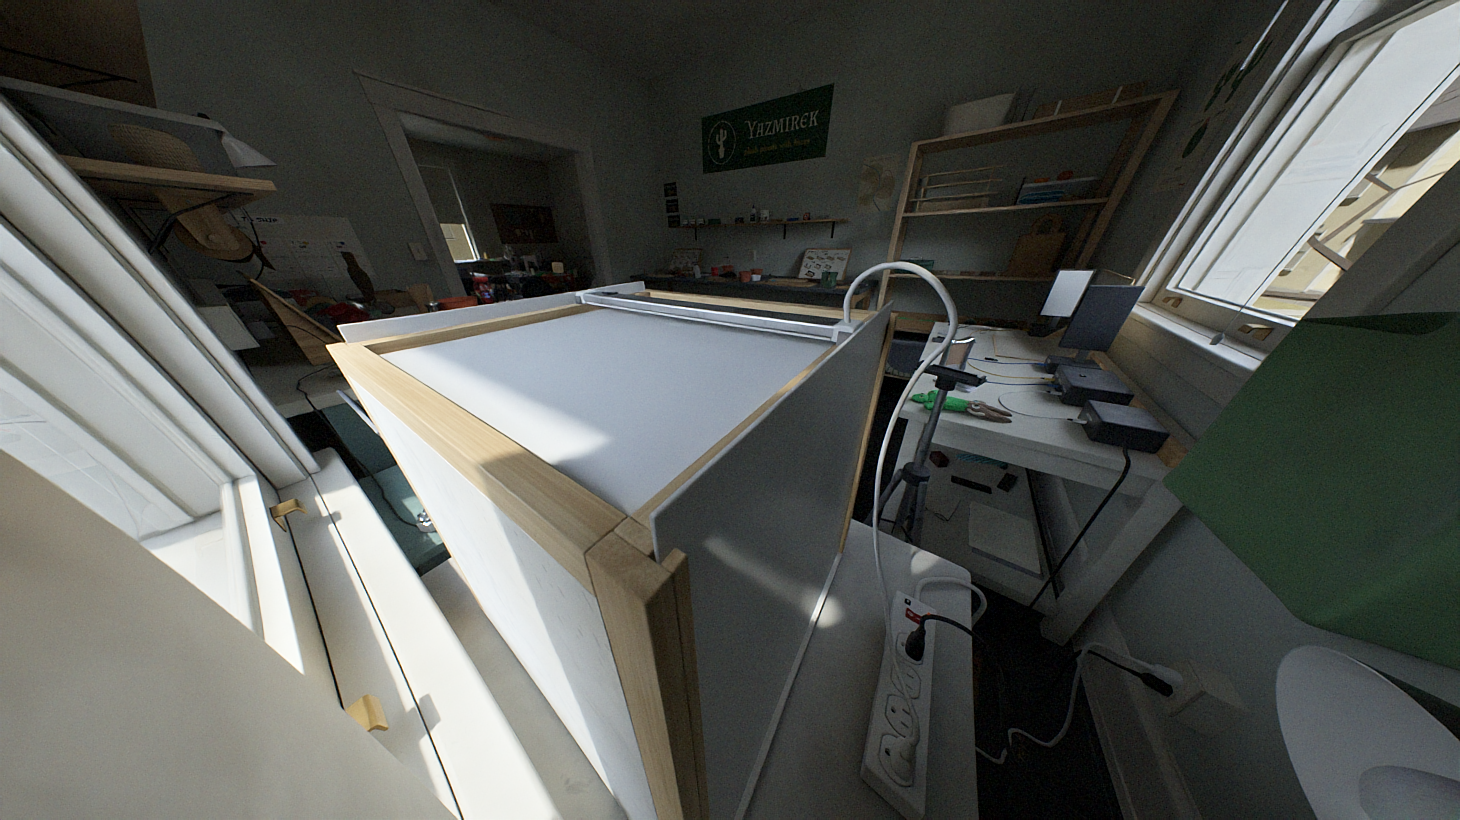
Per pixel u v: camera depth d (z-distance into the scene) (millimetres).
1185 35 1876
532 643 294
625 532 116
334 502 660
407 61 2249
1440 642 481
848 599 528
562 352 340
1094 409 946
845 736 390
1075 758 914
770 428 161
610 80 3331
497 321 424
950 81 2365
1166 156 1661
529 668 411
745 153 3326
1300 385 618
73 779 56
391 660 413
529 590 199
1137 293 1157
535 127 2879
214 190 834
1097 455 866
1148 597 949
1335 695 221
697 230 3983
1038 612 1227
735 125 3285
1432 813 177
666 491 134
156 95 1701
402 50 2225
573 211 7532
